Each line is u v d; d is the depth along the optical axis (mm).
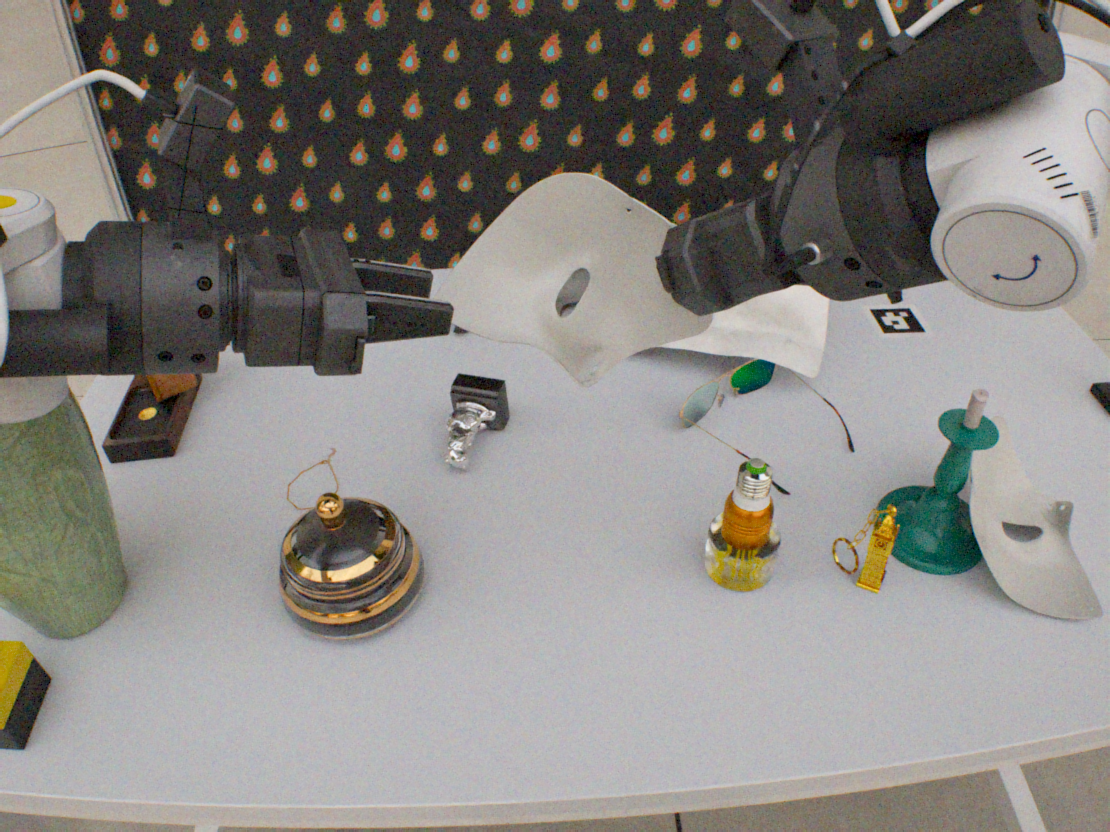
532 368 884
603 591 642
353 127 941
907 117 311
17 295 370
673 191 1012
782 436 776
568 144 967
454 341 933
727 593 633
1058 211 259
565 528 698
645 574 653
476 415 773
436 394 856
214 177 970
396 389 867
